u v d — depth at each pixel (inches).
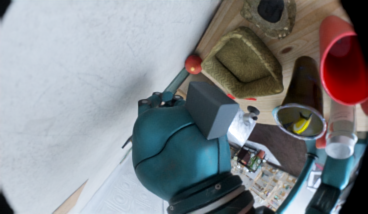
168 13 3.17
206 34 10.46
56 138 2.02
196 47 14.85
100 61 2.38
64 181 3.25
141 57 4.30
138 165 2.61
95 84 2.81
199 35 10.25
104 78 3.05
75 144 3.36
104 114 4.72
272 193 105.55
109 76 3.24
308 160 8.25
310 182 17.83
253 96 9.67
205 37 10.99
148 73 6.54
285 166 96.44
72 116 2.48
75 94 2.18
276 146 81.39
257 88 9.39
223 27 8.17
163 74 10.26
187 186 2.05
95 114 3.88
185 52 11.21
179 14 3.79
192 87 2.53
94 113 3.76
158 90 14.35
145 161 2.58
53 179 2.13
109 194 63.16
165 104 7.38
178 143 2.31
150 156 2.62
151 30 3.32
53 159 2.04
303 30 2.65
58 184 2.61
